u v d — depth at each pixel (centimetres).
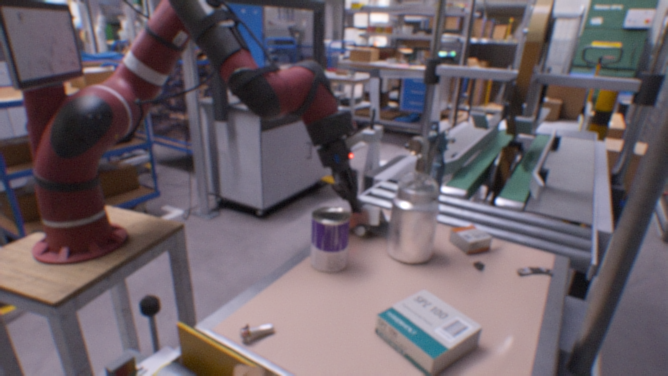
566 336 77.9
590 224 103.8
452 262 82.5
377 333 62.0
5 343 99.4
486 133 166.1
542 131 202.5
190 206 277.8
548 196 120.6
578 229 100.2
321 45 328.6
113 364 51.9
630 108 521.0
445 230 95.9
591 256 90.6
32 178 237.1
